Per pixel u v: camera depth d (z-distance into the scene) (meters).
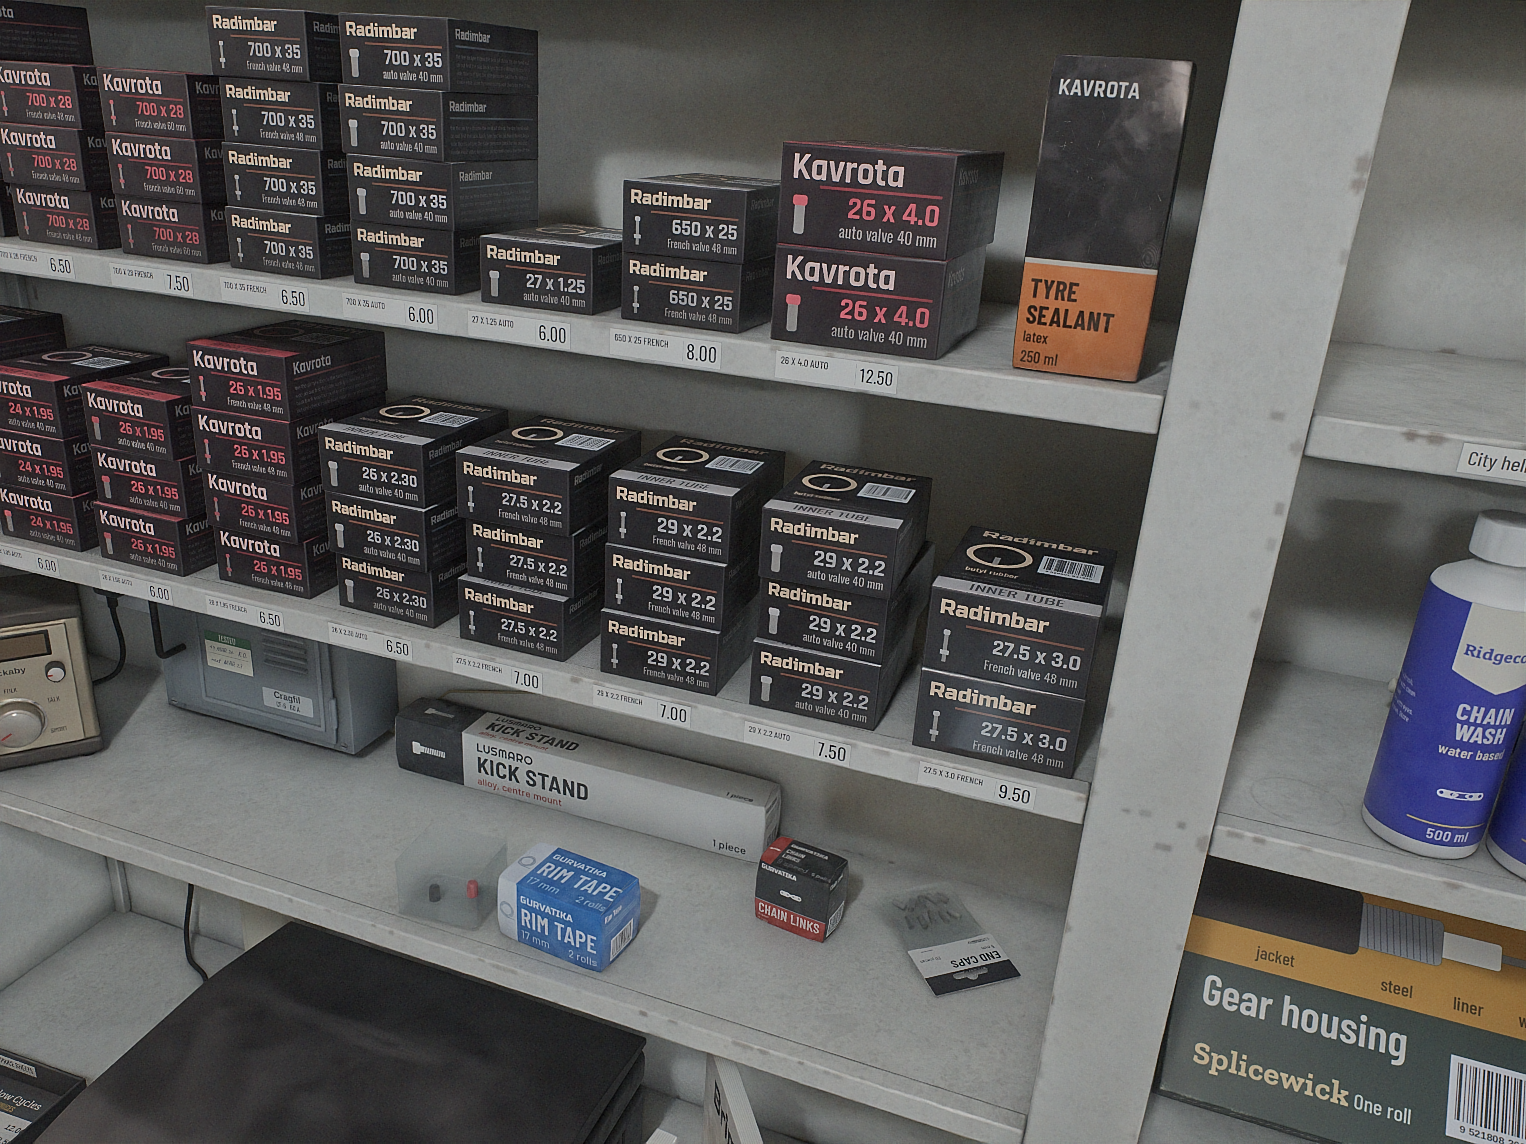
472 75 0.758
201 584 0.937
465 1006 1.177
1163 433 0.635
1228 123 0.576
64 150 0.852
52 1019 1.363
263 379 0.856
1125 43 0.820
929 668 0.748
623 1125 1.138
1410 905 0.842
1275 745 0.799
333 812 1.135
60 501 0.970
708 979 0.952
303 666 1.178
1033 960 0.998
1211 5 0.795
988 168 0.713
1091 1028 0.775
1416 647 0.667
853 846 1.121
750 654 0.881
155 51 1.095
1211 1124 0.845
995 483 0.956
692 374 1.017
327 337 0.913
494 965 0.956
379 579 0.891
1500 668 0.635
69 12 0.931
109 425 0.927
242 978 1.184
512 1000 1.193
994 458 0.950
